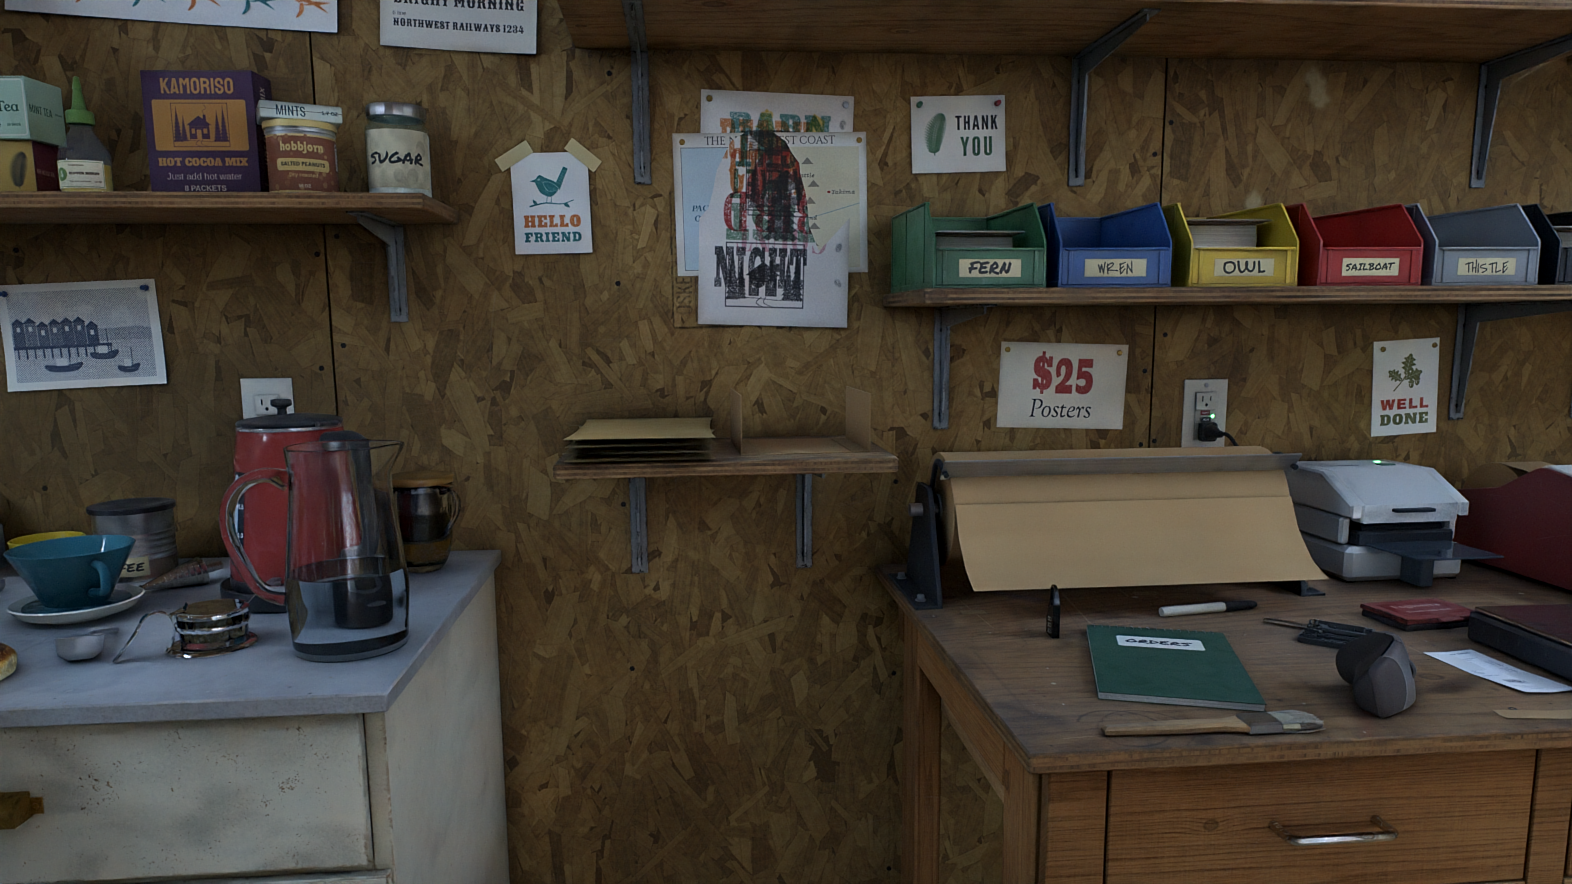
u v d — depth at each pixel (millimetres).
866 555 1560
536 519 1504
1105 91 1491
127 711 896
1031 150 1493
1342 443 1607
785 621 1563
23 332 1398
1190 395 1569
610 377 1484
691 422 1393
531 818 1571
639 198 1451
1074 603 1332
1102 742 892
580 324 1469
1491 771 948
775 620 1561
